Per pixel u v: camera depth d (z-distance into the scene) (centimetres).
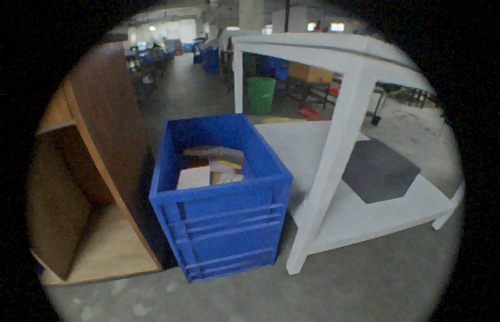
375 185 82.2
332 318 73.1
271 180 54.1
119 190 50.5
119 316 71.8
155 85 375.4
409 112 311.8
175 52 1347.8
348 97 36.0
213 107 276.4
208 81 439.9
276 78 407.4
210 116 93.2
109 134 48.2
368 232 77.0
